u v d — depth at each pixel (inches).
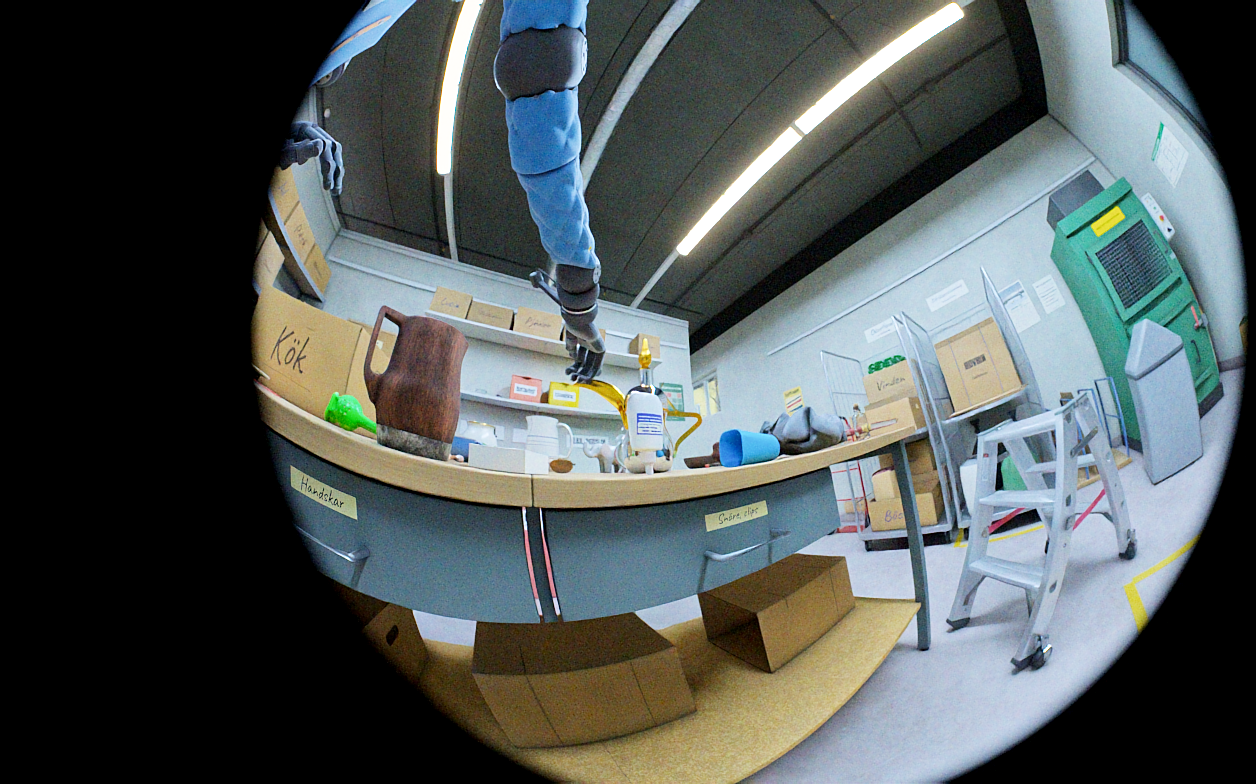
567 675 6.91
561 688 5.69
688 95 74.00
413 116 36.58
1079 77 25.42
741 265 159.74
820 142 96.46
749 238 141.26
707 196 114.07
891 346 105.98
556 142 7.60
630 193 104.75
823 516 17.25
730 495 13.72
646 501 9.87
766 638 17.69
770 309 164.24
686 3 36.51
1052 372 57.23
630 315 120.26
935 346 83.49
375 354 11.99
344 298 29.64
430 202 69.86
